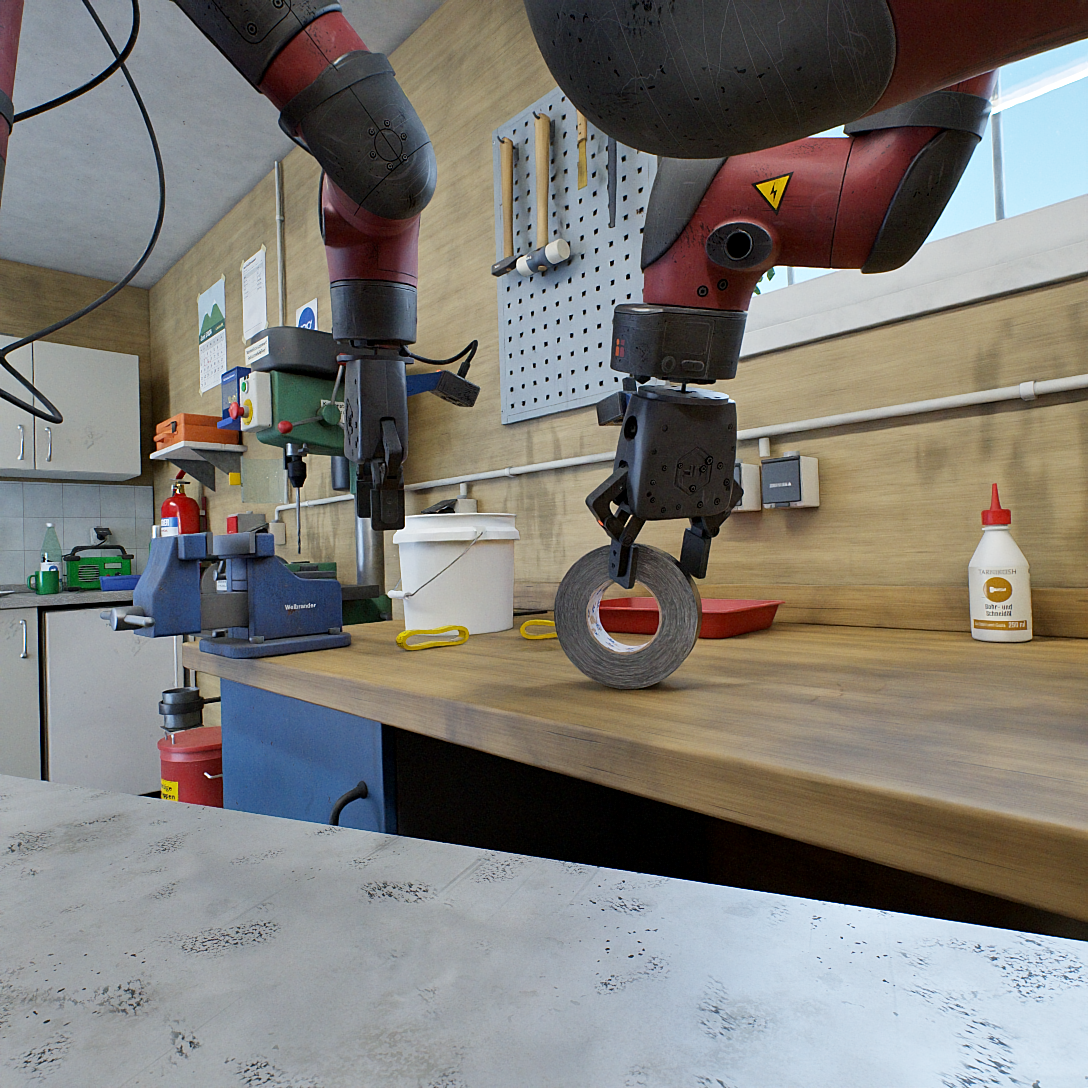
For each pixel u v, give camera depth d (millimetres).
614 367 559
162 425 2759
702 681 663
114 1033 187
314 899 257
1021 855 318
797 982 199
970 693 574
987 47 184
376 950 222
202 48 1923
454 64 1765
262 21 479
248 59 493
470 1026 185
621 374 1372
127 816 348
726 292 525
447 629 980
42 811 359
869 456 1055
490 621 1131
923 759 406
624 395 640
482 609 1122
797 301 1134
